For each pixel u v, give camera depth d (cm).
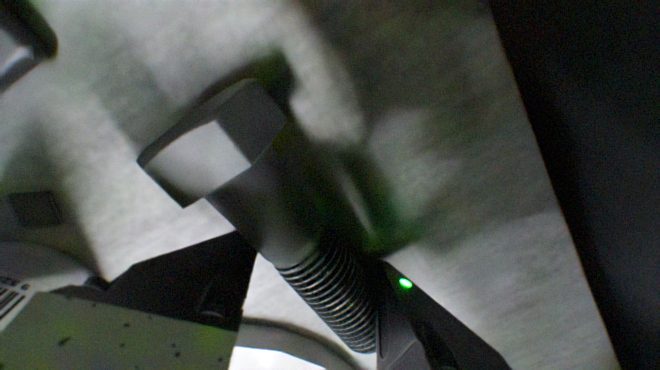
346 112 13.1
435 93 13.0
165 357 7.2
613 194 14.1
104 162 13.2
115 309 7.6
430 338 11.2
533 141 14.1
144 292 8.5
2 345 6.5
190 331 7.8
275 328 17.1
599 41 10.5
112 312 7.5
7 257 13.3
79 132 12.7
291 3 11.5
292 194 11.5
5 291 12.1
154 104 12.5
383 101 13.0
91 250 14.7
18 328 6.7
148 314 7.7
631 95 10.5
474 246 16.0
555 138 15.9
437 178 14.4
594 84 11.7
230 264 10.9
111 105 12.4
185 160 9.1
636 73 9.9
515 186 14.8
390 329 12.4
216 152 9.1
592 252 18.9
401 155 13.9
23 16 11.1
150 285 8.8
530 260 16.5
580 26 10.9
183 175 9.3
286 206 11.3
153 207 14.1
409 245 15.7
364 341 14.3
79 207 13.9
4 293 12.1
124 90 12.2
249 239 11.7
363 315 13.7
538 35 13.0
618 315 20.4
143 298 8.3
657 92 9.6
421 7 11.8
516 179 14.7
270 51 12.0
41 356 6.5
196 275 9.8
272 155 11.2
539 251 16.3
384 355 12.4
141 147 13.1
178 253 10.5
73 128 12.6
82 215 14.0
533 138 14.0
